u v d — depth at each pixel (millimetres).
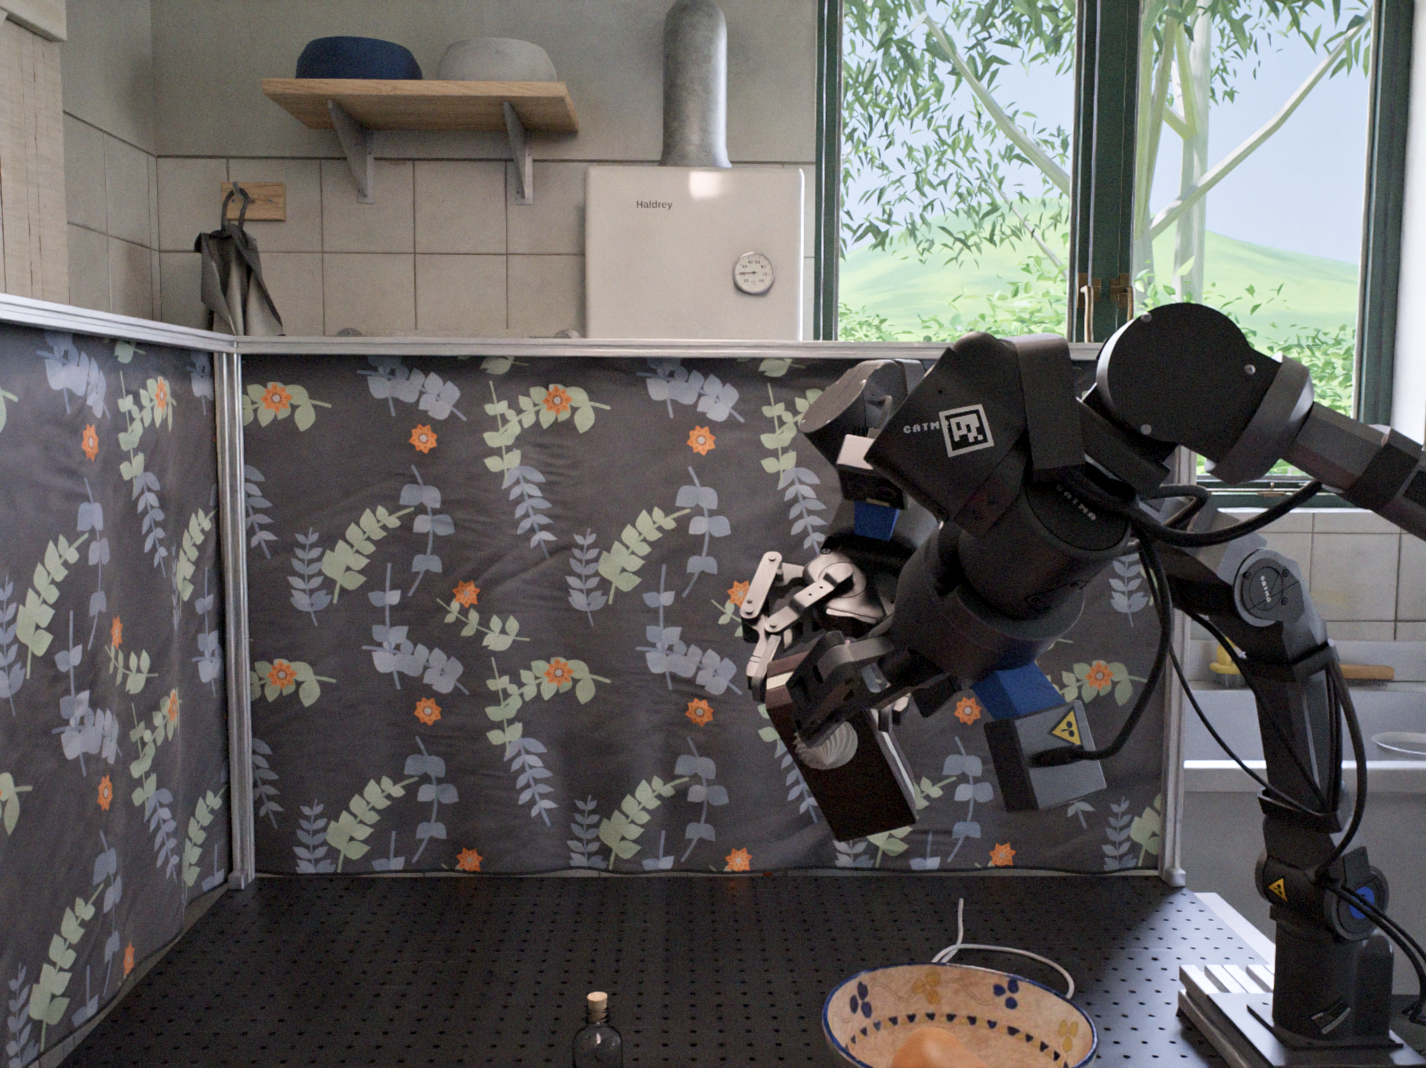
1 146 1416
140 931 1271
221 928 1362
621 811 1524
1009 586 539
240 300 1975
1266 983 1155
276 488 1480
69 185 1772
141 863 1271
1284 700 998
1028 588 535
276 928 1363
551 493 1499
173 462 1351
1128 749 1542
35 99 1479
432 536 1491
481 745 1509
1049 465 513
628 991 1219
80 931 1136
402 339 1440
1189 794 1647
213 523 1458
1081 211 2199
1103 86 2172
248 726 1489
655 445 1492
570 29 2054
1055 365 518
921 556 578
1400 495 492
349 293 2084
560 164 2070
